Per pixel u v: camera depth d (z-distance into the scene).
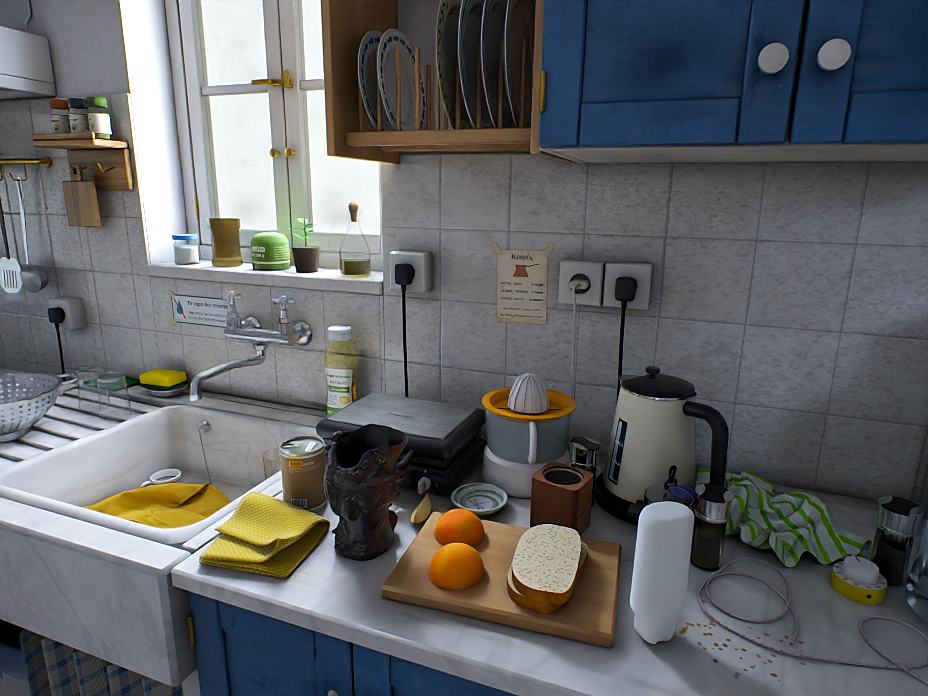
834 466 1.047
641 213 1.068
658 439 0.925
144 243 1.515
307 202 1.495
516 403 1.033
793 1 0.658
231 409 1.426
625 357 1.137
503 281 1.190
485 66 0.878
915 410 0.983
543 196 1.124
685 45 0.711
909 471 1.007
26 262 1.595
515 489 1.016
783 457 1.075
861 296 0.974
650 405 0.923
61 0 1.446
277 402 1.475
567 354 1.177
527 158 1.119
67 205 1.519
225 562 0.815
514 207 1.149
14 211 1.663
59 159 1.556
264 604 0.764
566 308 1.157
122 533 0.901
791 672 0.655
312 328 1.386
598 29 0.741
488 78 0.934
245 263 1.569
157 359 1.592
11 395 1.365
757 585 0.803
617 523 0.951
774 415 1.064
